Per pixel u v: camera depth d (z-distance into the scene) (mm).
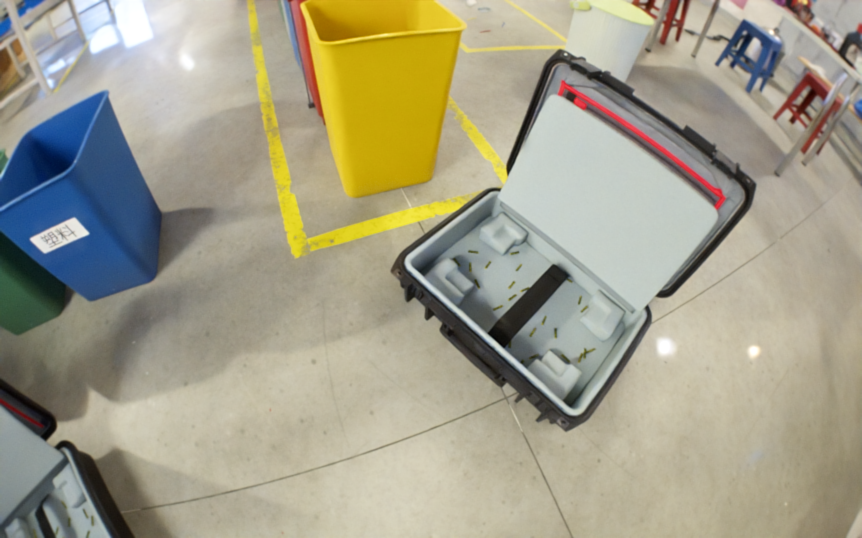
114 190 655
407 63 691
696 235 631
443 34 653
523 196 861
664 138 634
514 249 932
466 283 839
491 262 908
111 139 645
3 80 1626
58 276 663
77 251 637
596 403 666
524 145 814
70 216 557
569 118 723
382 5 802
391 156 912
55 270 643
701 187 605
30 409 484
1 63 1552
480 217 943
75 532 485
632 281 756
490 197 907
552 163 786
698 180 603
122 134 705
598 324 801
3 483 386
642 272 734
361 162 894
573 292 879
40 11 1173
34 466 453
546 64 701
